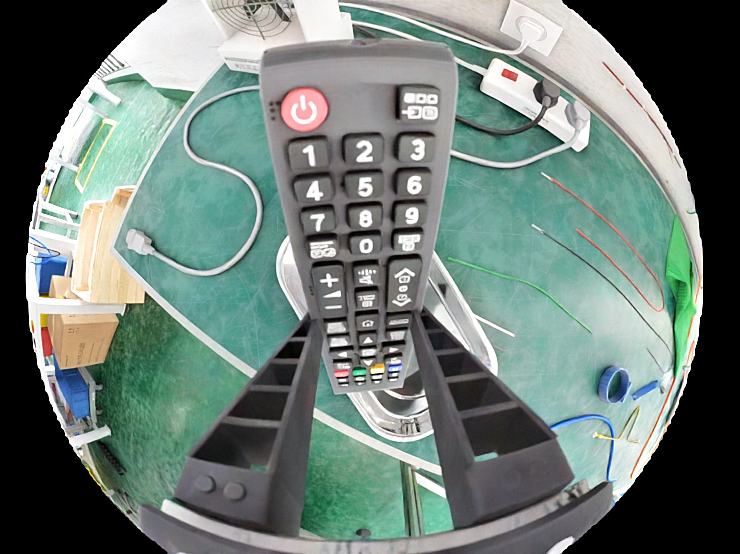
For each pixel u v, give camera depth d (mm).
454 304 252
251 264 297
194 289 301
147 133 1209
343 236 79
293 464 54
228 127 314
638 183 266
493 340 273
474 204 284
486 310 276
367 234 77
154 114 1219
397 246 80
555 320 268
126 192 1046
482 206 283
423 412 259
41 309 447
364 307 100
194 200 309
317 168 63
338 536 972
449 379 68
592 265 268
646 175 264
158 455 1067
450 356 79
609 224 267
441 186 70
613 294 262
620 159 271
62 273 1096
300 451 62
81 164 1302
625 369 234
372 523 969
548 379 264
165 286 305
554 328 268
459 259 281
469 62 297
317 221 71
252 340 291
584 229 271
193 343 1085
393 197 71
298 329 99
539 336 269
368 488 987
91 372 1142
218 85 323
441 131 58
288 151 59
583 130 247
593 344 261
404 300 99
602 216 270
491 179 284
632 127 233
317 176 63
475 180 285
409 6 296
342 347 122
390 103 53
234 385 1059
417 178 65
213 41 558
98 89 879
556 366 264
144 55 639
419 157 61
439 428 66
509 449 58
